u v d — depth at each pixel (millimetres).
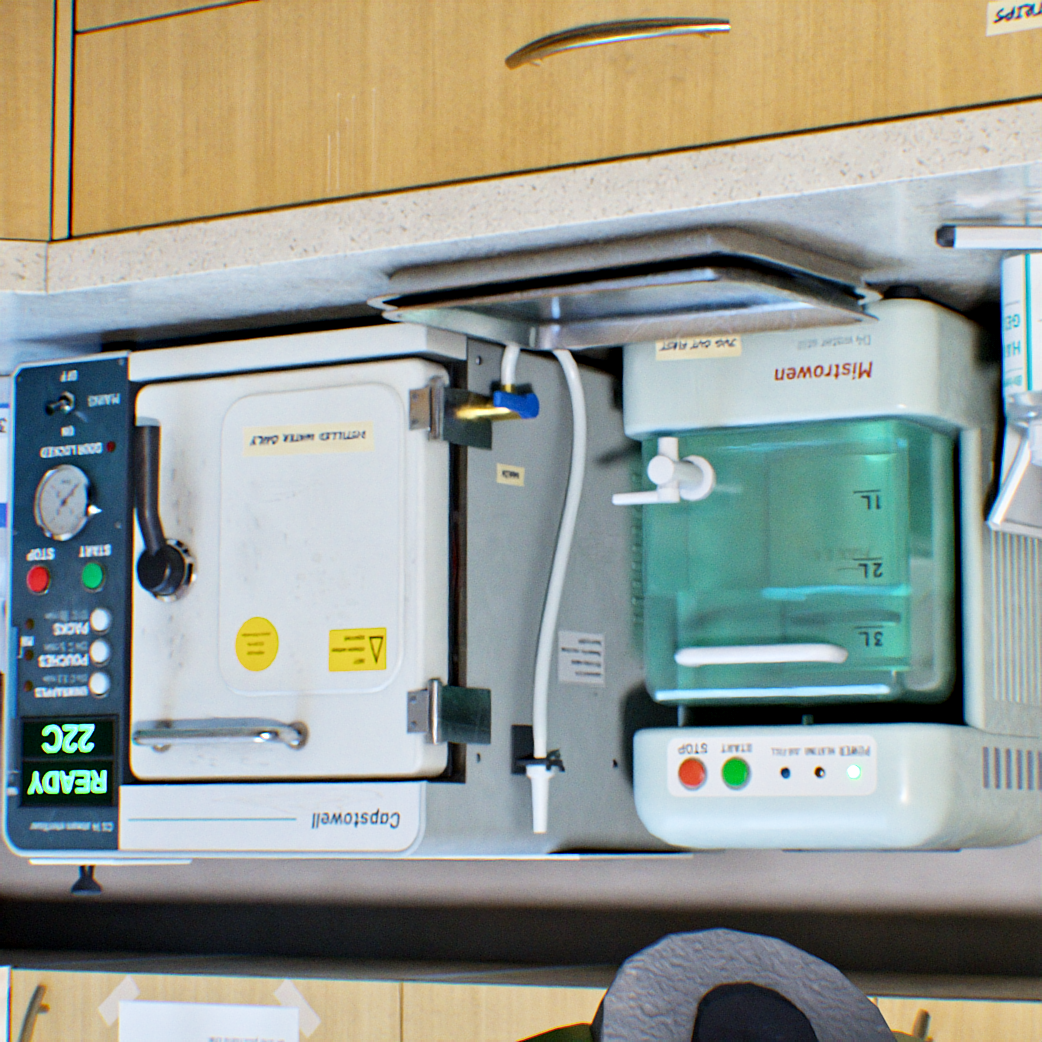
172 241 2088
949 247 1885
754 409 2126
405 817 2104
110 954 2785
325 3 2064
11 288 2145
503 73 1976
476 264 2009
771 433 2124
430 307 2016
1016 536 2219
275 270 2058
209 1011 2393
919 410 2079
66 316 2239
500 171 1970
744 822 2115
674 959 134
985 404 2175
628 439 2373
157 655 2235
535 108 1959
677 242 1915
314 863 2762
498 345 2224
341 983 2325
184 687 2219
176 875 2851
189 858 2331
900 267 2045
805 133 1846
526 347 2186
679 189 1863
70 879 2924
